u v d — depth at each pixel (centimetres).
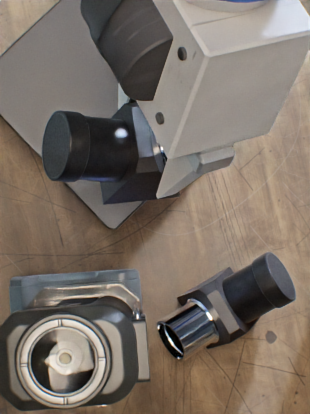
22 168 78.9
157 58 49.5
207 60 46.7
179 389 78.7
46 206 78.9
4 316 78.6
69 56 75.1
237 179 79.2
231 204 79.2
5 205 78.8
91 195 74.9
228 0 46.5
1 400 78.4
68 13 75.2
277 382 78.8
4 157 78.9
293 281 79.1
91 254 78.8
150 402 78.6
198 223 79.1
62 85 75.1
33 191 78.9
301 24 48.6
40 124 74.9
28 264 78.7
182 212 79.1
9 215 78.8
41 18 75.2
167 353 78.7
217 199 79.2
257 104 51.7
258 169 79.3
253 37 47.5
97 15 50.5
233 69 48.2
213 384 78.7
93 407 78.5
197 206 79.1
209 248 79.0
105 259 78.9
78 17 75.2
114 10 49.6
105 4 50.0
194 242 79.0
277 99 52.1
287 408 78.8
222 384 78.7
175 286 78.9
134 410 78.6
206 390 78.7
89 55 75.2
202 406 78.7
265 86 50.6
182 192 79.1
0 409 78.4
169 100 50.7
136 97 51.4
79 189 74.9
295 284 79.1
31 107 75.0
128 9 49.6
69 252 78.8
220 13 47.9
